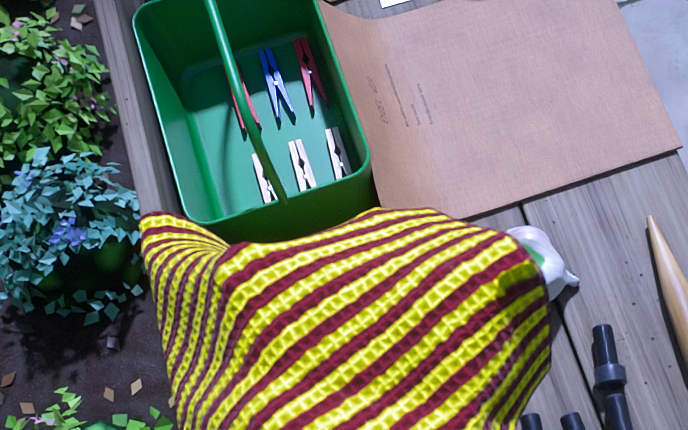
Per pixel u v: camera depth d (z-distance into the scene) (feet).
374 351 2.018
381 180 2.731
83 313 5.780
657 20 6.350
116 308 5.664
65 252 5.423
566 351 2.692
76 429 5.056
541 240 2.633
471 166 2.913
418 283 2.026
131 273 5.729
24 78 5.908
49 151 5.994
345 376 2.007
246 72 3.110
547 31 3.062
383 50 3.067
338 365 2.011
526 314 2.052
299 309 2.037
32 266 5.468
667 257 2.703
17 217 5.380
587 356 2.681
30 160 5.890
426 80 3.035
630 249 2.785
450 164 2.919
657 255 2.719
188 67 3.121
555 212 2.849
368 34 3.077
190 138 2.985
